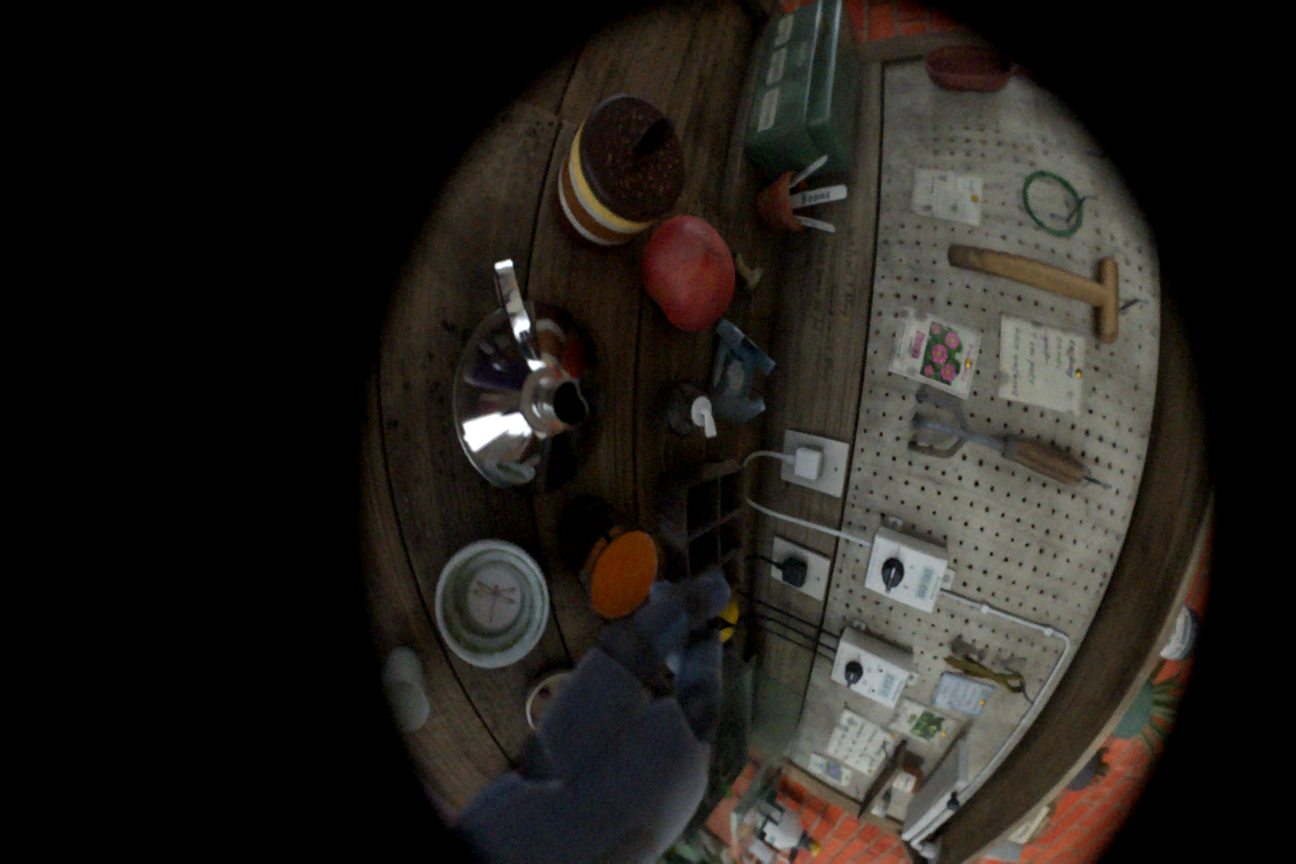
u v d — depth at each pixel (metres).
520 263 0.104
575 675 0.056
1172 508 0.105
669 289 0.181
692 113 0.175
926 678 0.375
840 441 0.381
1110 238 0.118
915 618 0.373
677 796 0.057
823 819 0.656
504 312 0.095
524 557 0.143
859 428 0.373
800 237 0.345
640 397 0.235
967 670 0.309
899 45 0.156
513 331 0.097
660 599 0.089
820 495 0.413
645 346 0.224
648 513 0.276
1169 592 0.095
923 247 0.270
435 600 0.088
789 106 0.185
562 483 0.164
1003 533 0.287
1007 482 0.275
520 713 0.151
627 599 0.182
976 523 0.306
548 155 0.083
